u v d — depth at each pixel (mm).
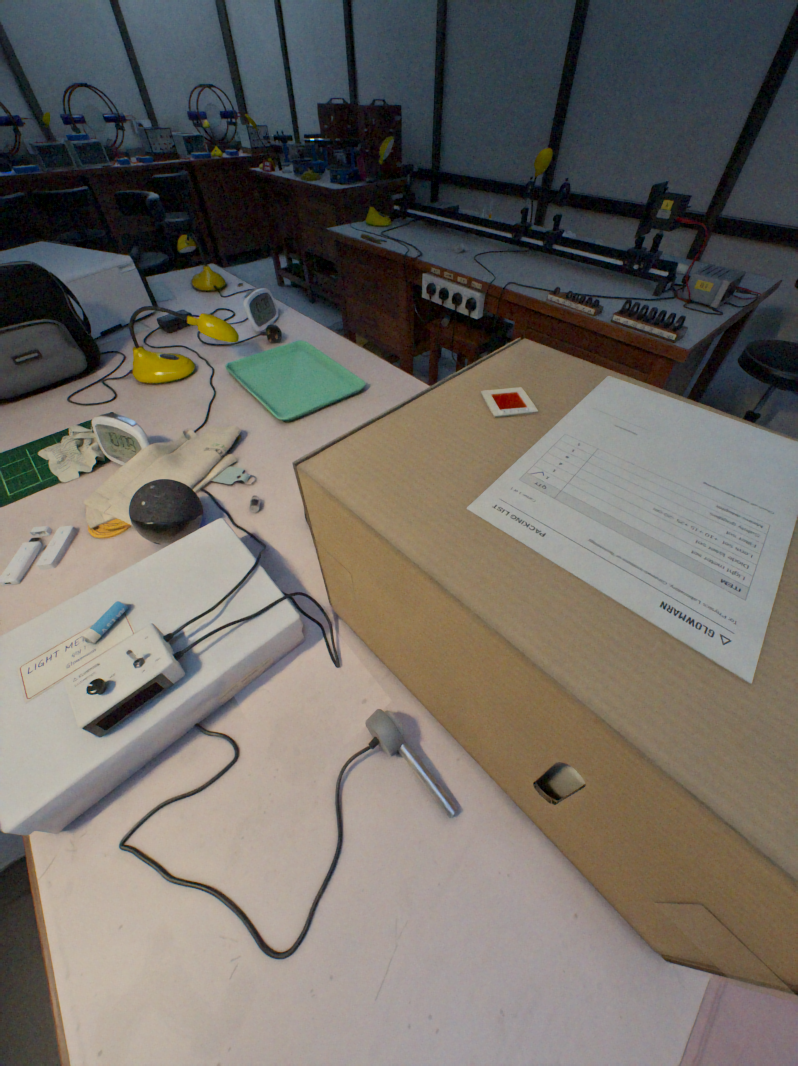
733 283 1266
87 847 370
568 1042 296
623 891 308
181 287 1397
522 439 384
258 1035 297
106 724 368
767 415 2177
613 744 216
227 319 1203
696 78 1793
